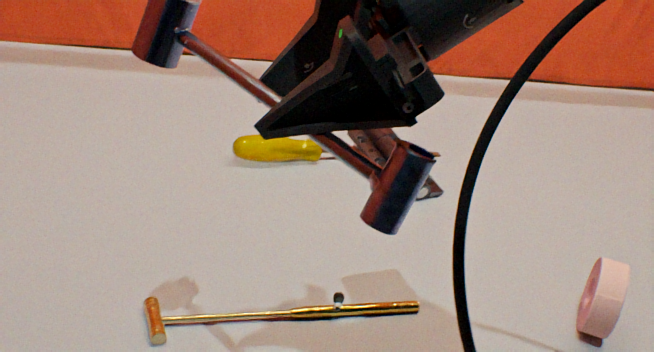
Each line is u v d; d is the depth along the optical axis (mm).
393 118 500
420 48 536
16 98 1022
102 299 786
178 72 1138
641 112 1283
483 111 1199
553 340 848
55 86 1058
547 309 884
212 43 1181
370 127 505
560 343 846
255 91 545
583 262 959
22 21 1116
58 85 1061
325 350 783
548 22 1262
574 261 958
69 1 1116
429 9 499
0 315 749
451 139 1123
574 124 1215
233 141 1030
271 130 520
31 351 723
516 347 831
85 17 1132
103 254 833
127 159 964
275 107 514
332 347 788
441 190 1009
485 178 1062
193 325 780
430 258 917
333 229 928
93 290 793
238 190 954
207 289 820
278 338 785
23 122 985
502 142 1140
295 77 566
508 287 901
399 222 492
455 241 499
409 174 480
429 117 1159
